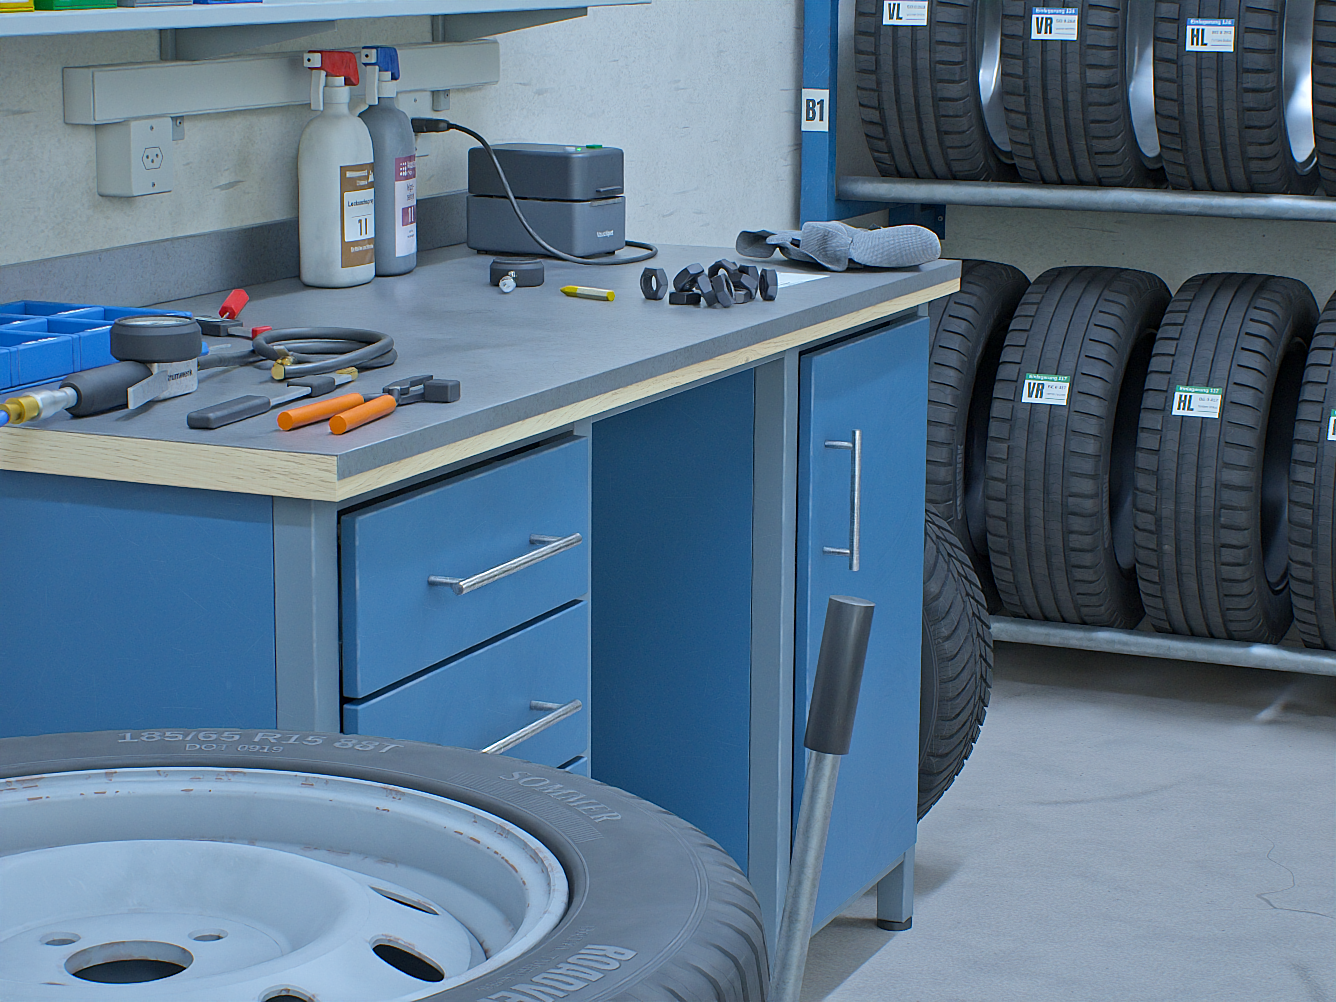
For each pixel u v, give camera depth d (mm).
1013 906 4101
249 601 2505
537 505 2812
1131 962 3883
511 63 4136
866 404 3628
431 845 1532
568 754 2924
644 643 3556
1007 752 4864
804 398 3463
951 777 4127
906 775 3892
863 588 3675
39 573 2589
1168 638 5028
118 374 2620
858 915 4058
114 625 2566
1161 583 4937
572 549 2892
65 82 3179
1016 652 5533
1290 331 4965
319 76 3461
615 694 3584
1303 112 5129
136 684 2567
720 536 3490
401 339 3087
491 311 3314
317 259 3499
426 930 1418
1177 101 4773
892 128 4999
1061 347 4964
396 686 2599
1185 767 4785
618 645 3571
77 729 2601
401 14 3350
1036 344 4983
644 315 3290
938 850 4346
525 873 1447
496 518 2736
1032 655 5511
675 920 1346
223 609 2517
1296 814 4536
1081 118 4849
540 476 2813
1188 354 4878
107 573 2559
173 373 2689
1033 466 4936
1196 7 4713
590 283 3578
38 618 2598
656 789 3584
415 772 1580
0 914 1448
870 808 3771
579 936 1323
